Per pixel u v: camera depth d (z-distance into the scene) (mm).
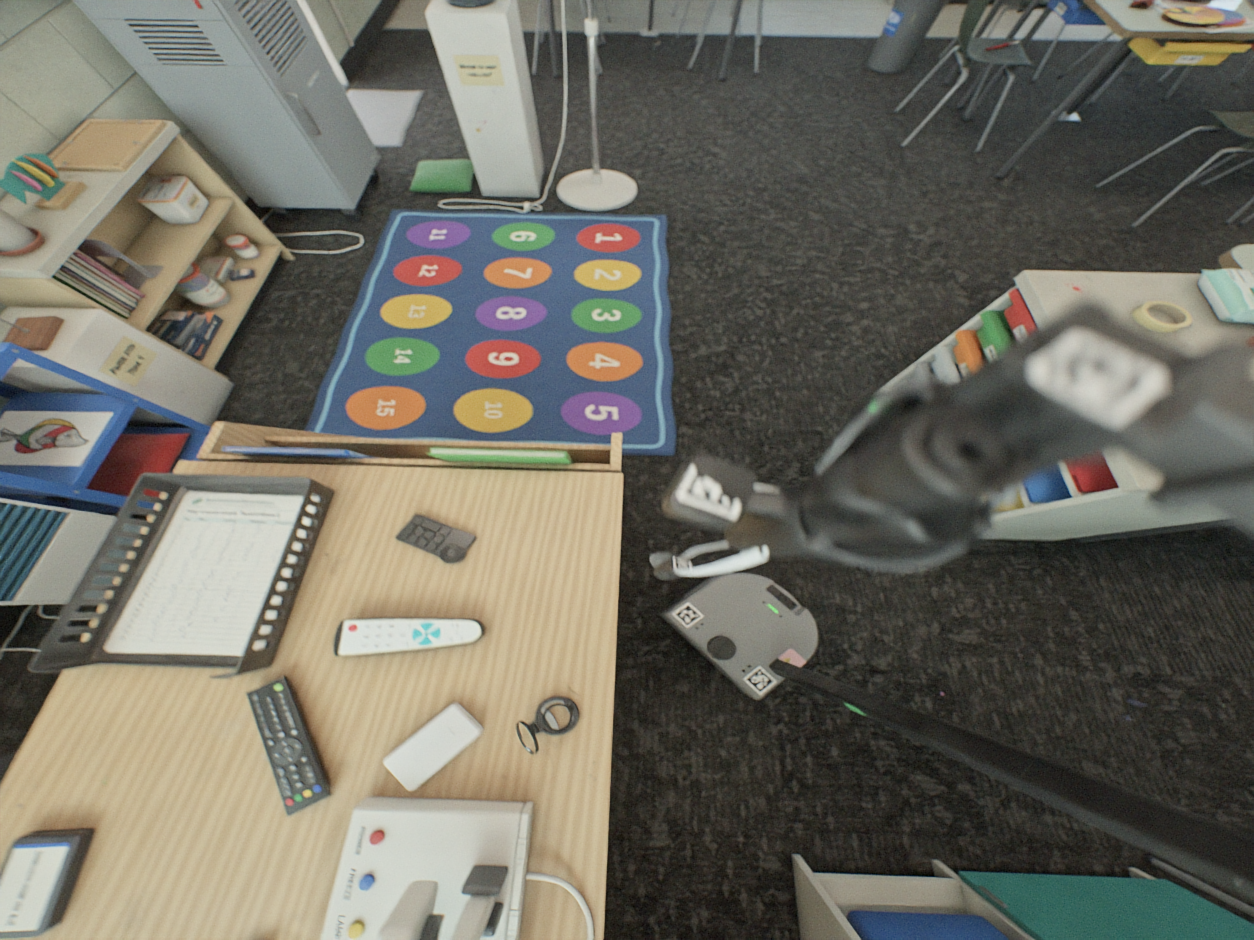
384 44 2860
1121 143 2361
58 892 463
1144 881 952
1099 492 849
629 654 1231
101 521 1144
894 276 1905
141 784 519
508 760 530
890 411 198
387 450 879
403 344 1725
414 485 691
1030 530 1210
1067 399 128
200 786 518
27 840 481
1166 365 151
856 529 213
